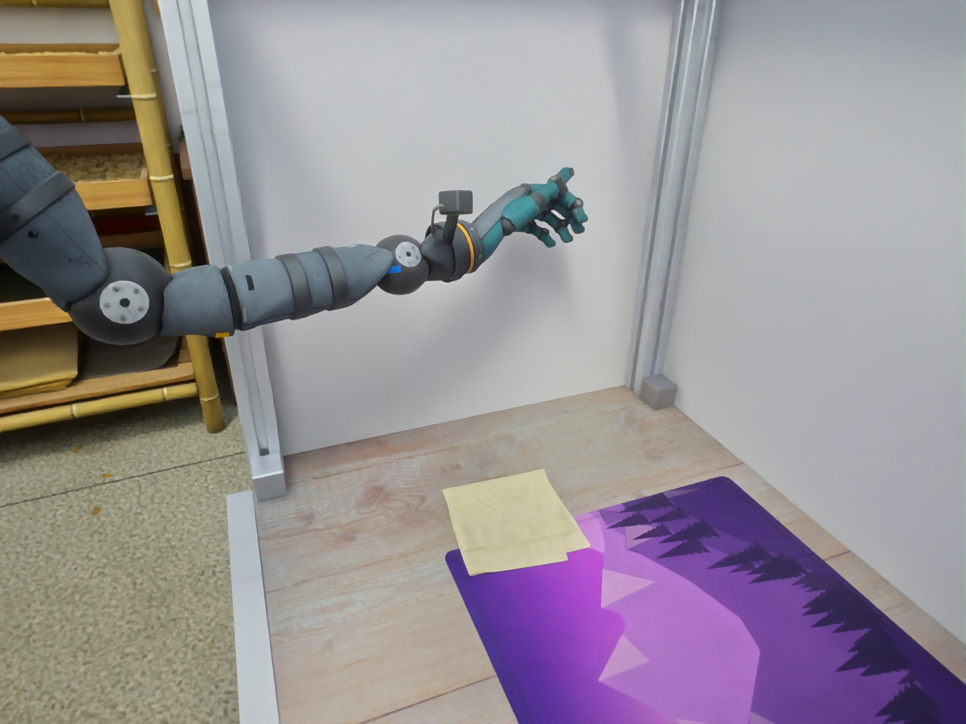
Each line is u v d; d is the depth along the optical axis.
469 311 0.851
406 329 0.828
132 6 1.621
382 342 0.824
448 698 0.550
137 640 1.483
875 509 0.668
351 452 0.852
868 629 0.613
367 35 0.663
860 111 0.614
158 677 1.402
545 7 0.716
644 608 0.631
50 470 2.019
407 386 0.867
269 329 0.761
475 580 0.659
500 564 0.676
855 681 0.566
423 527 0.730
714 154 0.803
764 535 0.721
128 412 2.311
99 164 2.145
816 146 0.665
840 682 0.564
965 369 0.562
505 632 0.605
